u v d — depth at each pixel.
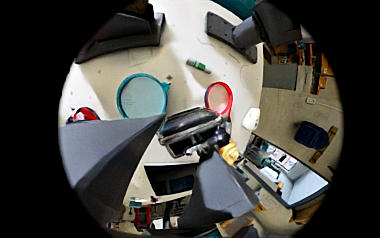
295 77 0.400
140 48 0.055
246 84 0.177
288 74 0.475
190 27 0.063
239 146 0.318
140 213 0.754
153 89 0.081
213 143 0.057
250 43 0.076
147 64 0.074
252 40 0.067
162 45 0.068
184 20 0.051
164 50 0.074
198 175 0.065
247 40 0.072
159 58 0.078
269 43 0.052
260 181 1.105
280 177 1.848
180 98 0.125
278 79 0.648
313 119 0.283
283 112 0.670
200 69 0.110
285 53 0.763
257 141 2.657
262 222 0.676
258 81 0.195
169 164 0.173
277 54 1.000
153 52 0.068
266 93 0.853
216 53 0.107
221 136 0.055
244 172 1.577
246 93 0.192
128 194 0.159
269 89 0.784
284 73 0.523
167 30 0.055
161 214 1.188
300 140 0.395
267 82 0.840
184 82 0.115
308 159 0.324
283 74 0.544
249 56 0.121
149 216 0.827
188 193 0.349
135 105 0.077
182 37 0.071
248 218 0.949
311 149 0.304
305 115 0.378
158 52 0.072
